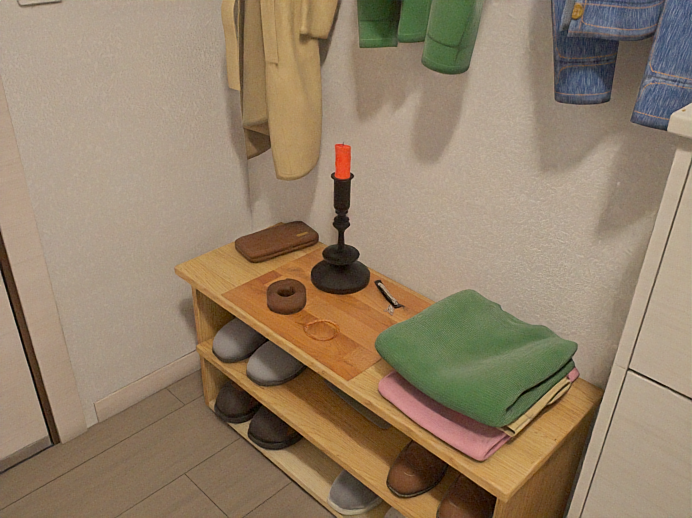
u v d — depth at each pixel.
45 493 1.495
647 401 0.849
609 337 1.134
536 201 1.141
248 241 1.541
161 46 1.419
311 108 1.320
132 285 1.605
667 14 0.757
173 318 1.740
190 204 1.637
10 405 1.489
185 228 1.655
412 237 1.388
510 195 1.175
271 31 1.212
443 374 1.045
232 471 1.563
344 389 1.175
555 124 1.064
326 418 1.395
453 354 1.101
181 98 1.504
